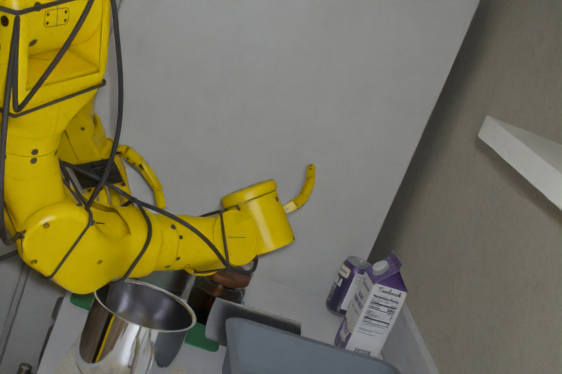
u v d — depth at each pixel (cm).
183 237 120.6
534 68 165.0
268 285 197.5
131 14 187.4
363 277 177.4
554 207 139.3
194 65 191.3
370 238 204.8
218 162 197.6
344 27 191.1
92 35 98.6
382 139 198.5
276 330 154.8
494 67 185.3
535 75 163.5
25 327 205.6
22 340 206.5
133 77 191.1
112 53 189.4
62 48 88.1
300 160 198.6
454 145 192.7
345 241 204.6
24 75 90.2
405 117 197.4
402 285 172.9
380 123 197.5
